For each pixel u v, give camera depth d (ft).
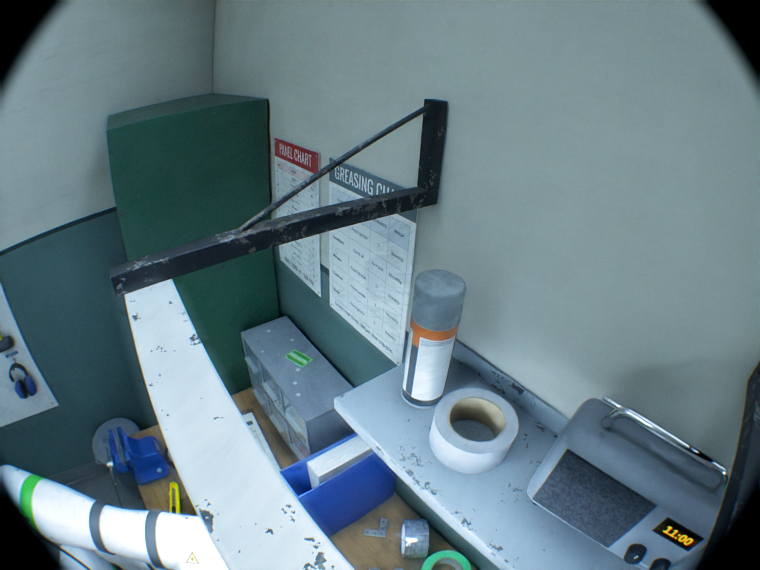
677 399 1.158
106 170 3.957
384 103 2.049
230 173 3.243
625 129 1.097
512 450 1.629
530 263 1.634
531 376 1.793
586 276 1.421
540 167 1.448
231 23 3.480
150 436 3.309
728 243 0.883
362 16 1.932
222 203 3.324
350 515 2.941
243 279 3.826
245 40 3.278
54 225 3.692
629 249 1.233
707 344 1.020
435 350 1.654
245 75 3.466
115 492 5.230
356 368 3.251
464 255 1.940
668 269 1.114
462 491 1.449
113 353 5.030
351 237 2.682
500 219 1.696
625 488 0.953
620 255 1.271
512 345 1.845
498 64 1.418
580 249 1.412
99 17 2.833
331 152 2.612
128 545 1.257
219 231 3.427
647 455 0.988
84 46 2.914
